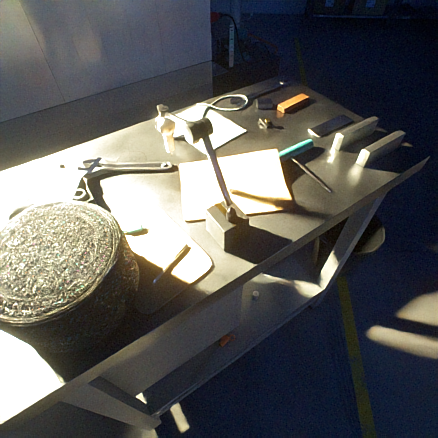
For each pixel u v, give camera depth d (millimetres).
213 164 422
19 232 380
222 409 1068
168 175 615
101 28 1401
